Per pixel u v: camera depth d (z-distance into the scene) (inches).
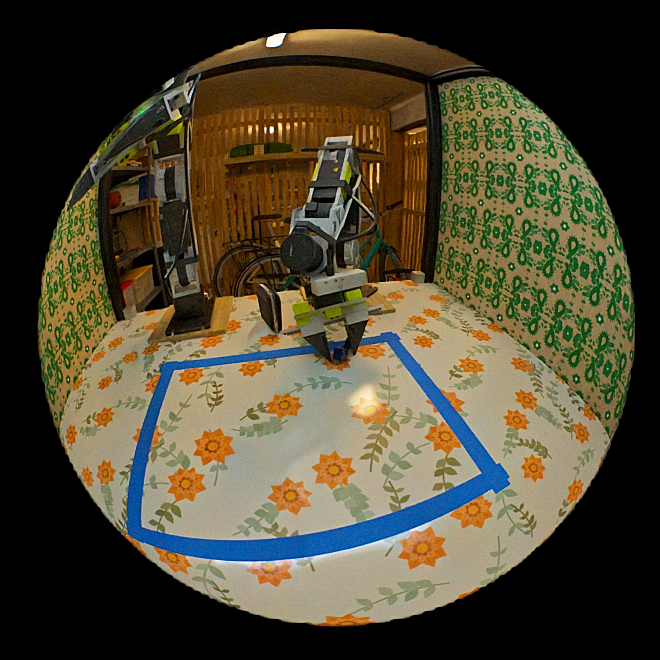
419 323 25.88
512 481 10.09
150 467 10.74
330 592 6.15
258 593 5.63
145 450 11.69
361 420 15.22
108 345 21.64
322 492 10.99
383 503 10.35
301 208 18.32
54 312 12.21
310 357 20.96
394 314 27.62
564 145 9.37
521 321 21.71
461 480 10.95
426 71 41.47
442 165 28.47
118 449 11.06
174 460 11.62
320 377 18.81
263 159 80.17
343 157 21.79
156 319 27.07
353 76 53.16
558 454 10.53
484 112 17.52
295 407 16.16
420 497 10.44
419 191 95.89
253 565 7.12
